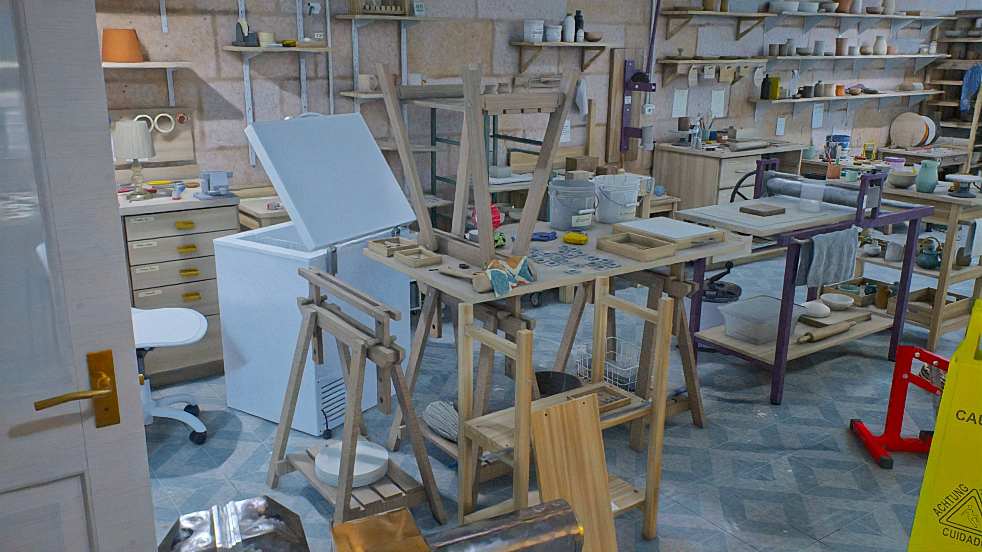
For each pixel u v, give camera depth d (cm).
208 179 390.1
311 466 305.1
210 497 309.6
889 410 349.6
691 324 429.0
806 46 722.5
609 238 334.0
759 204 403.7
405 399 278.6
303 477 324.1
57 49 139.1
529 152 529.8
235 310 364.9
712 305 451.7
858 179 495.3
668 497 313.4
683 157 617.5
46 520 157.3
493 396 399.2
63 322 150.3
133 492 164.4
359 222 353.8
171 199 389.6
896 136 821.3
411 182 314.9
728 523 297.3
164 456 339.2
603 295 286.9
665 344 266.8
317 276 297.7
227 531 196.2
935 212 452.0
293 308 345.0
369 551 203.4
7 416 148.9
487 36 533.9
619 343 471.2
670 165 629.0
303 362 303.0
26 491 154.9
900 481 328.0
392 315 260.7
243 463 334.2
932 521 240.8
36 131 140.7
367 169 372.7
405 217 377.4
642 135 598.1
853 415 384.8
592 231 362.0
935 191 459.6
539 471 247.2
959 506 236.7
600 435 260.9
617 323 504.3
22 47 137.0
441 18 482.3
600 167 556.1
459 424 267.0
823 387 415.4
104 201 148.6
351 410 269.4
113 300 153.5
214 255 400.7
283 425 310.0
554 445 250.5
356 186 362.3
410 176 313.8
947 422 237.6
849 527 296.4
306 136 353.1
